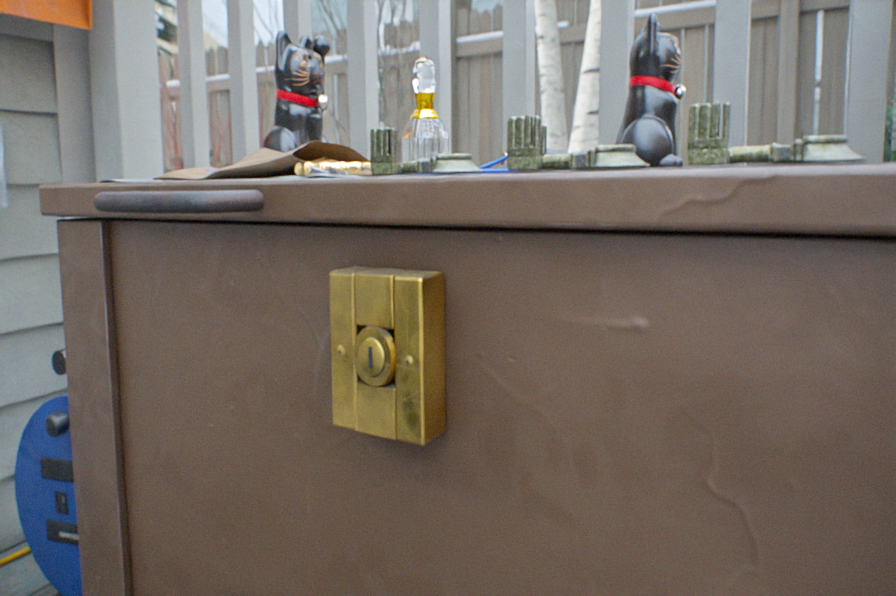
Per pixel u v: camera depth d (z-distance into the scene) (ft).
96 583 1.722
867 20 2.052
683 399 0.925
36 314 3.913
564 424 1.021
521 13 2.641
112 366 1.609
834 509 0.839
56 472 2.950
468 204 1.022
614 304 0.963
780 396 0.860
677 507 0.943
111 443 1.624
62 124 3.996
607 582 1.008
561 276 1.001
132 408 1.609
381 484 1.223
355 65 3.091
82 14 3.715
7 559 3.628
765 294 0.859
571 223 0.939
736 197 0.824
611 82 2.481
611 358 0.973
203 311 1.440
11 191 3.789
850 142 2.104
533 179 0.963
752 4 13.378
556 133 11.250
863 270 0.799
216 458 1.462
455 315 1.106
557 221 0.949
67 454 2.925
